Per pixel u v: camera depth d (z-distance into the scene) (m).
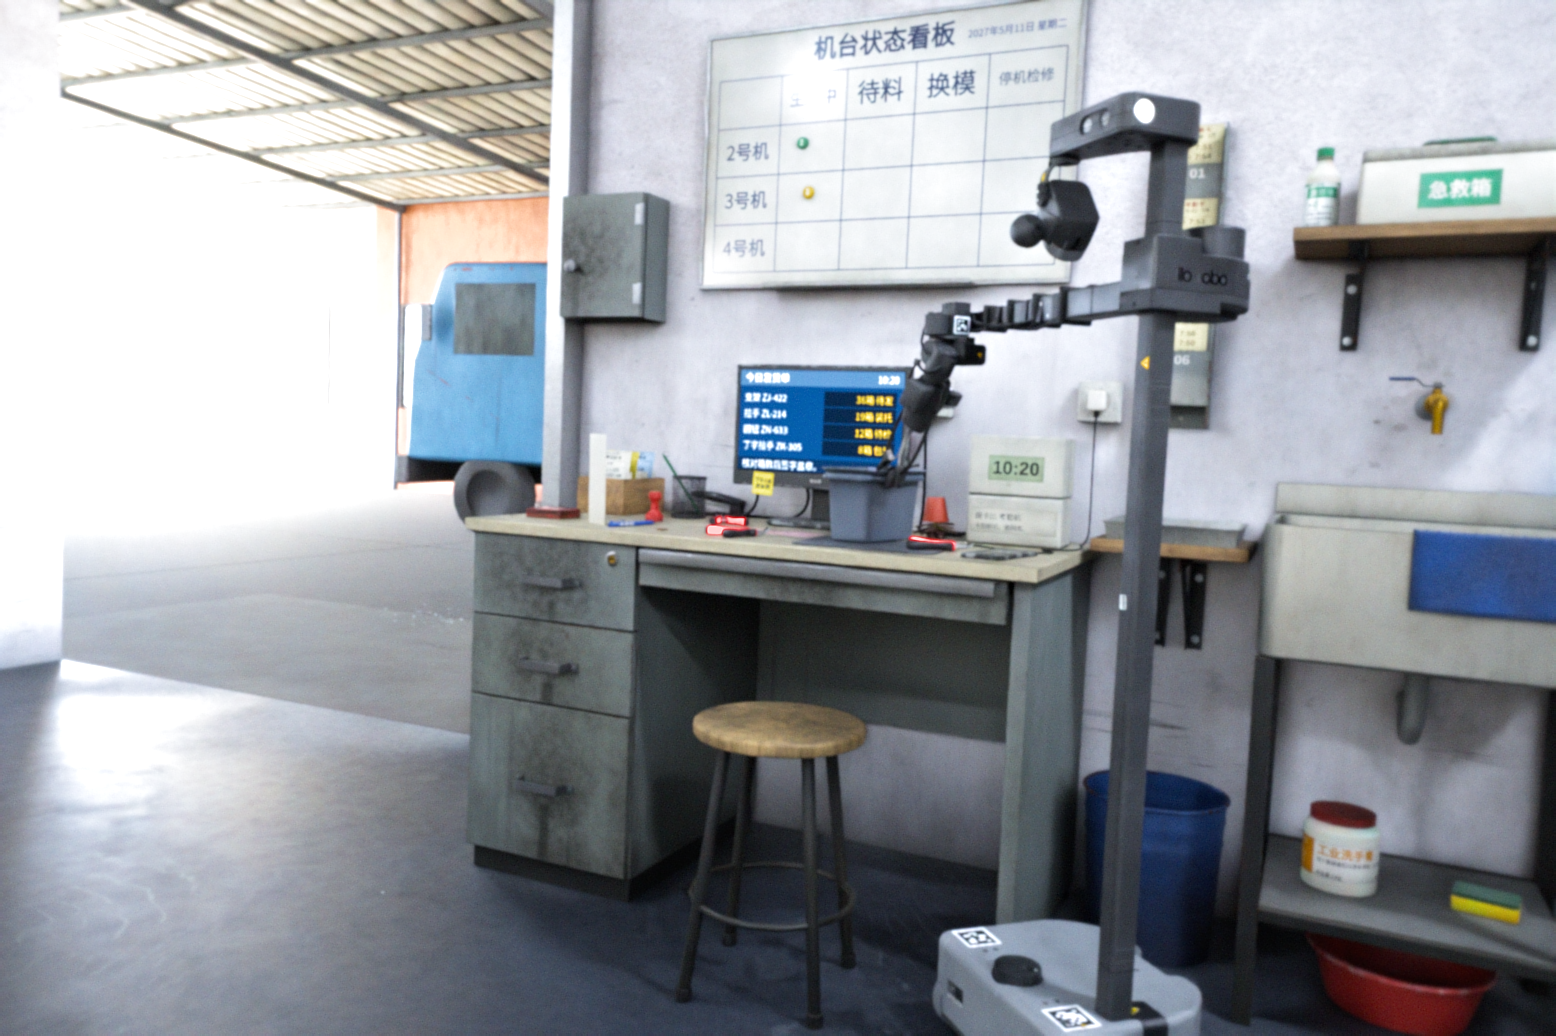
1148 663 1.575
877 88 2.606
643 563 2.237
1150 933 2.135
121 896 2.258
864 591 2.042
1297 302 2.269
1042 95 2.450
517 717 2.384
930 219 2.566
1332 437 2.253
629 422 2.941
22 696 3.762
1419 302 2.181
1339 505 2.242
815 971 1.860
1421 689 2.017
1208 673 2.369
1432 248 2.094
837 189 2.658
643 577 2.238
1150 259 1.515
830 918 1.895
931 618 2.581
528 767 2.377
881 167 2.610
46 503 4.239
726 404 2.820
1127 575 1.578
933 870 2.564
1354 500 2.231
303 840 2.586
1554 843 2.091
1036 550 2.222
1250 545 2.193
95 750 3.204
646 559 2.201
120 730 3.410
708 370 2.837
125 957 2.010
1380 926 1.877
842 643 2.676
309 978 1.957
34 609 4.228
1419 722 2.026
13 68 4.043
